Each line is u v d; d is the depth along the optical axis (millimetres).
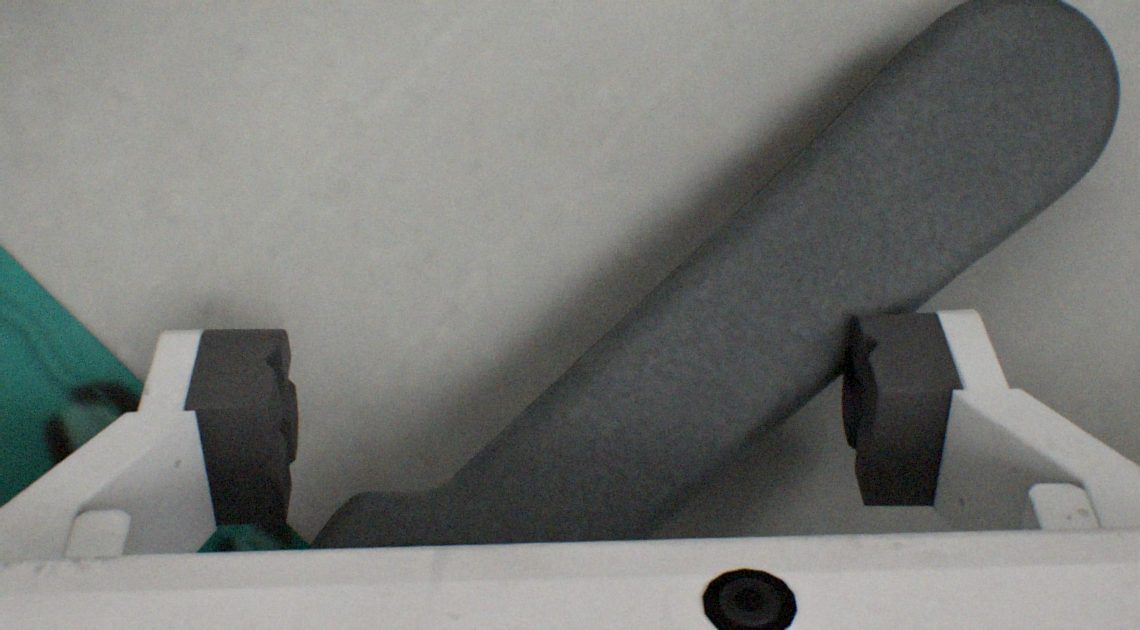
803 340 199
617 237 224
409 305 223
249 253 223
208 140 224
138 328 222
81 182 223
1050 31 214
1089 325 224
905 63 210
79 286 222
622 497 191
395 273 223
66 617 146
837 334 200
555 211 224
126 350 221
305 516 220
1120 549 152
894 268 203
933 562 151
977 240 206
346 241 223
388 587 149
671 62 226
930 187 206
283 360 195
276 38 225
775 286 200
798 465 222
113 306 222
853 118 207
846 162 205
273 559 153
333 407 221
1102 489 169
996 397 183
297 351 222
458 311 223
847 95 226
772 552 152
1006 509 183
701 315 197
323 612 146
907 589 148
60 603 148
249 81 225
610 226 224
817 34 227
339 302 223
